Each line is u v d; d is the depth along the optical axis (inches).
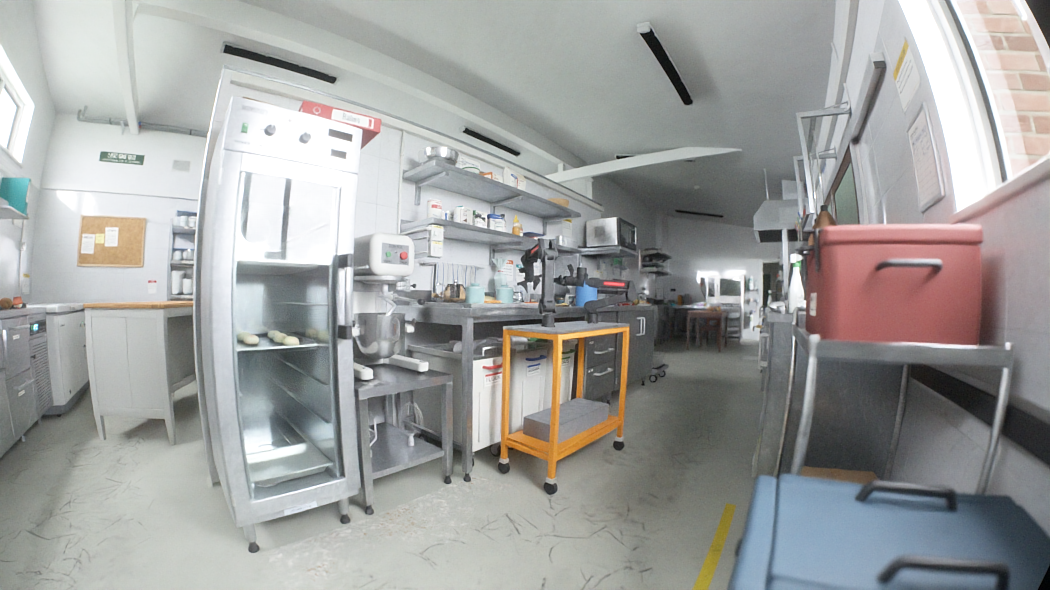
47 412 60.03
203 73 103.34
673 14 71.39
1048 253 7.61
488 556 45.56
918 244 18.51
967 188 19.50
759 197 207.88
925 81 21.49
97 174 101.63
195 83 106.46
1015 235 11.43
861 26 35.41
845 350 21.51
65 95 77.17
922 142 26.01
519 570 42.41
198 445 70.73
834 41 53.65
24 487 31.95
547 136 199.79
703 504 54.64
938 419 24.13
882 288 20.90
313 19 95.01
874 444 37.86
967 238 14.76
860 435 39.80
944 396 22.48
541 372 89.42
